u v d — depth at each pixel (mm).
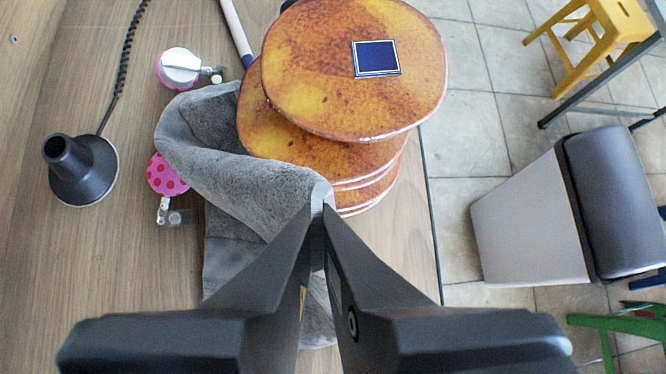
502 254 1192
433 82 179
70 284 235
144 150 278
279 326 74
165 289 249
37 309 224
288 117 170
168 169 255
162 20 320
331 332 233
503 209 1174
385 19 193
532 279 1040
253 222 170
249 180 156
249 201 158
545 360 51
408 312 61
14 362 211
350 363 86
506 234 1165
